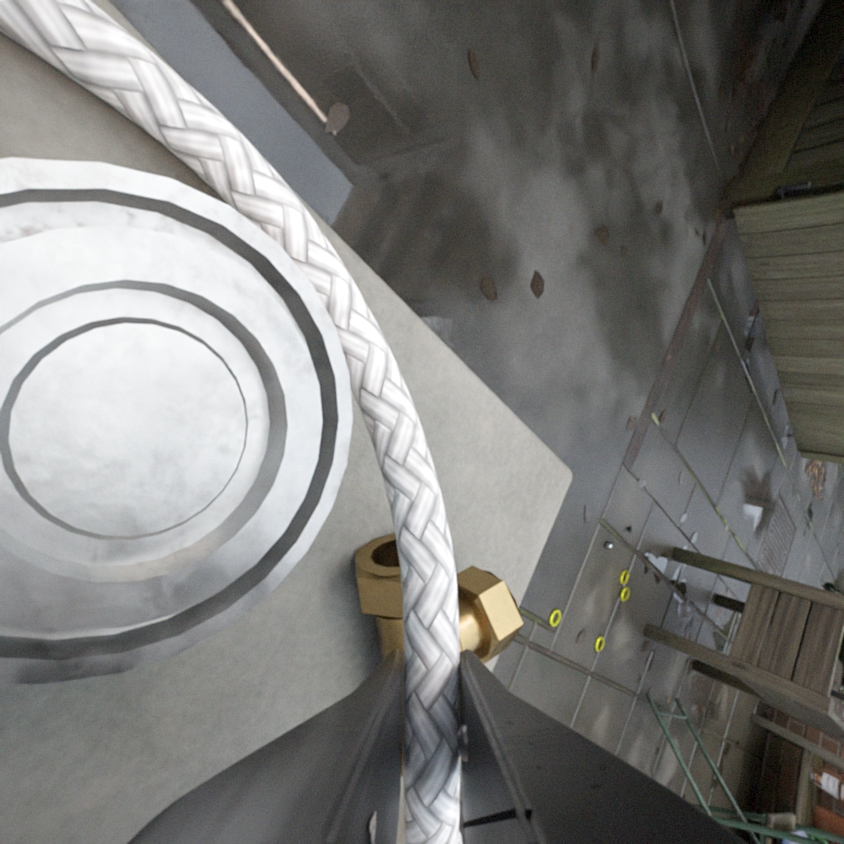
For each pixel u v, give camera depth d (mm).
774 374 2923
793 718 3819
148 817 129
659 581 2296
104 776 121
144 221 76
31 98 98
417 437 120
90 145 103
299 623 148
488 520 196
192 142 104
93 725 118
